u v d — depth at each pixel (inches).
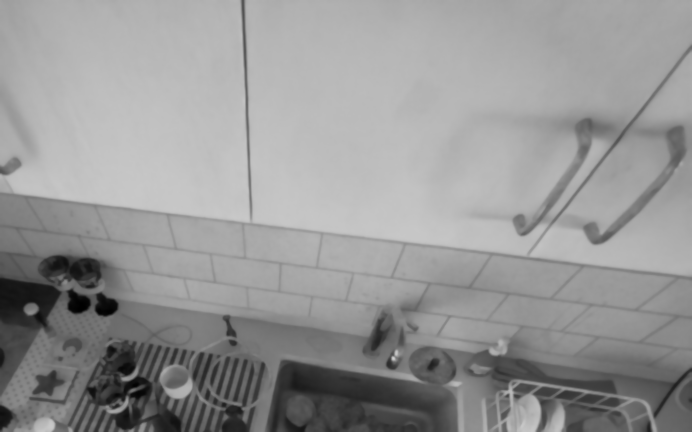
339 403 48.07
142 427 38.95
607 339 37.07
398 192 16.97
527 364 41.13
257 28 12.93
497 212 16.87
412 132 14.76
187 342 43.91
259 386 40.96
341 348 43.17
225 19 12.89
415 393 44.58
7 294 51.27
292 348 43.28
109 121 16.75
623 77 12.19
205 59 14.01
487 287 34.42
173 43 13.78
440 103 13.76
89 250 40.61
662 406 38.75
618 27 11.26
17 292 50.35
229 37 13.30
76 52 14.65
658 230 16.17
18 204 36.87
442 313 38.41
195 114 15.77
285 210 18.92
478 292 35.13
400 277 35.41
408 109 14.12
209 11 12.79
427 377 40.96
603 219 16.22
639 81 12.20
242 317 45.27
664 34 11.20
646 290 31.44
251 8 12.51
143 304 46.68
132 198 20.12
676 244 16.54
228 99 15.03
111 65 14.80
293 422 45.12
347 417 46.85
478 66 12.66
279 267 37.32
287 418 45.58
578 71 12.28
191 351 43.23
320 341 43.67
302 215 18.97
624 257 17.54
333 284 37.89
